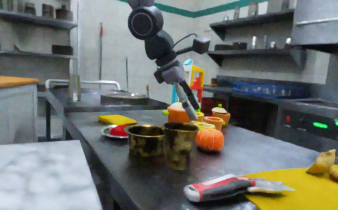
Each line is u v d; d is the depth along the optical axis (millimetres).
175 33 3787
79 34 2564
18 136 1446
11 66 2700
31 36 2754
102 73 3270
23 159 414
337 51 2109
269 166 468
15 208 278
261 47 2841
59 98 1248
